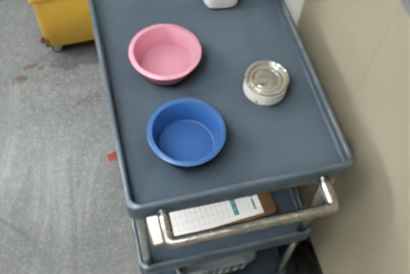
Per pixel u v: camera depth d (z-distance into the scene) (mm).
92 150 1979
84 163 1950
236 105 1047
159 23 1150
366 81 1037
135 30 1138
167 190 948
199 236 908
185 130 1011
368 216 1143
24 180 1907
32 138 1996
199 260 1248
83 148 1982
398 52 905
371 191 1106
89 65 2182
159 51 1108
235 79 1080
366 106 1057
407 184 958
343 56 1115
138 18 1156
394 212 1026
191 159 980
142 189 947
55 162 1948
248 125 1024
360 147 1118
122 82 1066
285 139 1011
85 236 1808
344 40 1097
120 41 1121
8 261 1755
